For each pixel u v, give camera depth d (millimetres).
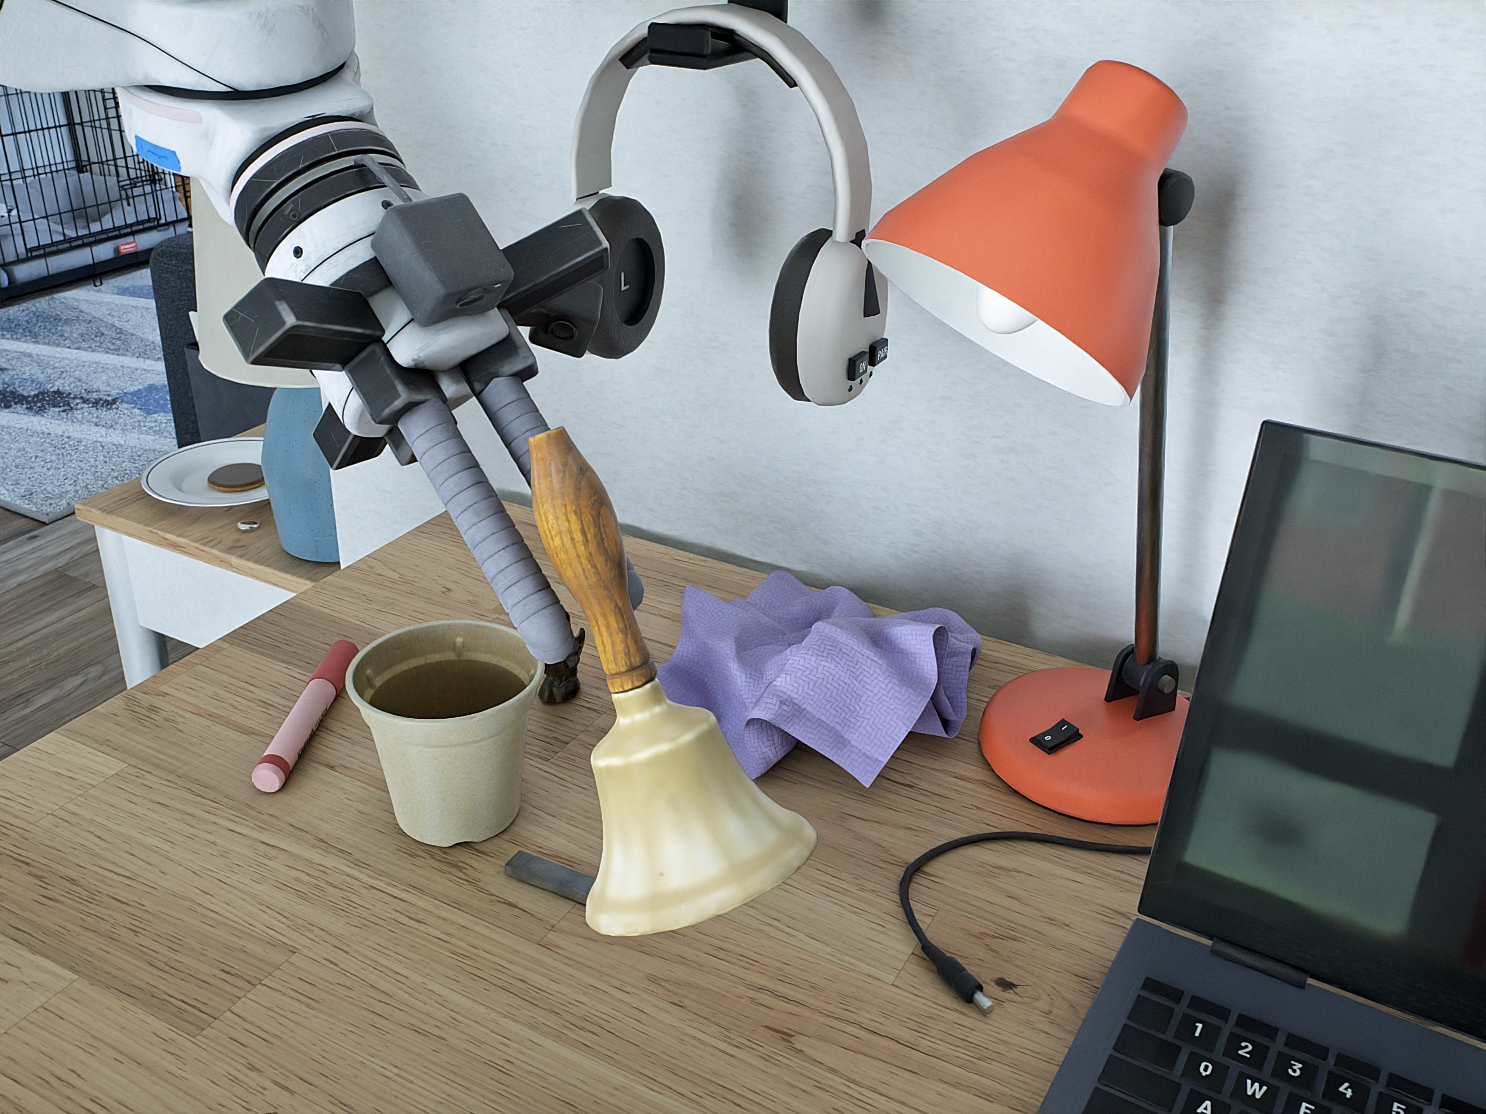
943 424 866
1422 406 727
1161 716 764
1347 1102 540
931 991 609
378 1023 584
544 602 457
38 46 460
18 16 452
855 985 611
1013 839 704
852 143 632
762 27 623
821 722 722
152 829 692
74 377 3281
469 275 452
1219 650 594
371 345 460
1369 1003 610
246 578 1385
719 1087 559
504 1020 588
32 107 4227
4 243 3723
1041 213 537
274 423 1302
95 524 1447
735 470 957
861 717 730
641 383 967
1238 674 592
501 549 459
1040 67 754
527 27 900
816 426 911
